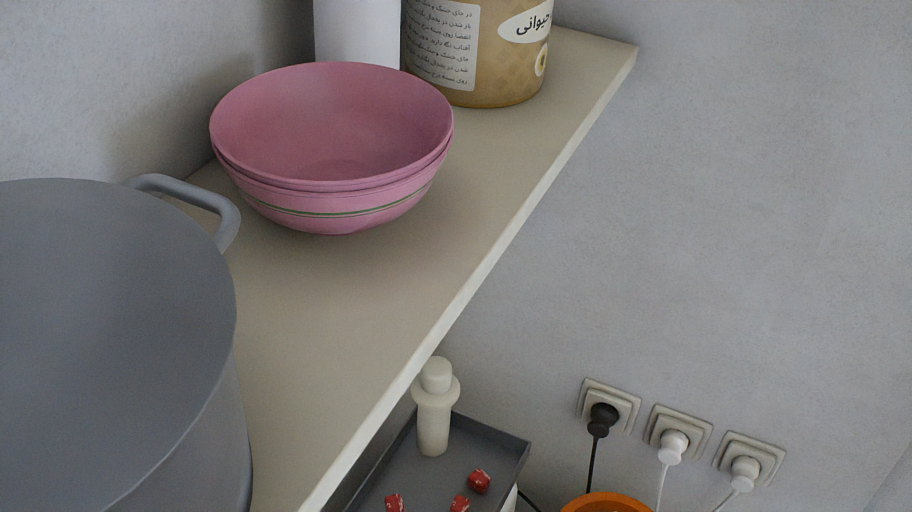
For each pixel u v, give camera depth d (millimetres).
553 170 580
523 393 1128
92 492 219
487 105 632
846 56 678
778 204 790
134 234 301
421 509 922
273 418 381
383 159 532
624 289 942
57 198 316
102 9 420
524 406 1144
